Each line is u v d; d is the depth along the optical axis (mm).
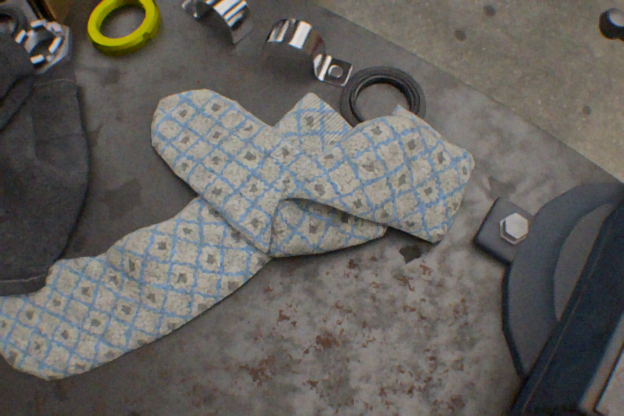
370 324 337
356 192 312
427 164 327
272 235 328
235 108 376
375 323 337
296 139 367
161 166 373
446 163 334
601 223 319
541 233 334
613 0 1469
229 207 344
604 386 202
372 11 1443
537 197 361
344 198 309
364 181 313
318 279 347
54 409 321
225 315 340
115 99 391
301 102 378
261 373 329
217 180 351
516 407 279
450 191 336
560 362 255
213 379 328
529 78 1372
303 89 390
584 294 279
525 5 1454
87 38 411
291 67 396
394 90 388
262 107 386
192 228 347
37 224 331
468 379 324
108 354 326
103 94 393
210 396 324
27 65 356
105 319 332
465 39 1412
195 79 394
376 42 402
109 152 377
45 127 375
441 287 343
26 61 358
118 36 410
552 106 1345
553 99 1352
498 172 367
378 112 383
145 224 360
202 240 344
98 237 358
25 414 320
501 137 376
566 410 216
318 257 351
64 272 341
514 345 319
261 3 416
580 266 311
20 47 363
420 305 340
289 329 337
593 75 1378
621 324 211
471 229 355
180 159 361
